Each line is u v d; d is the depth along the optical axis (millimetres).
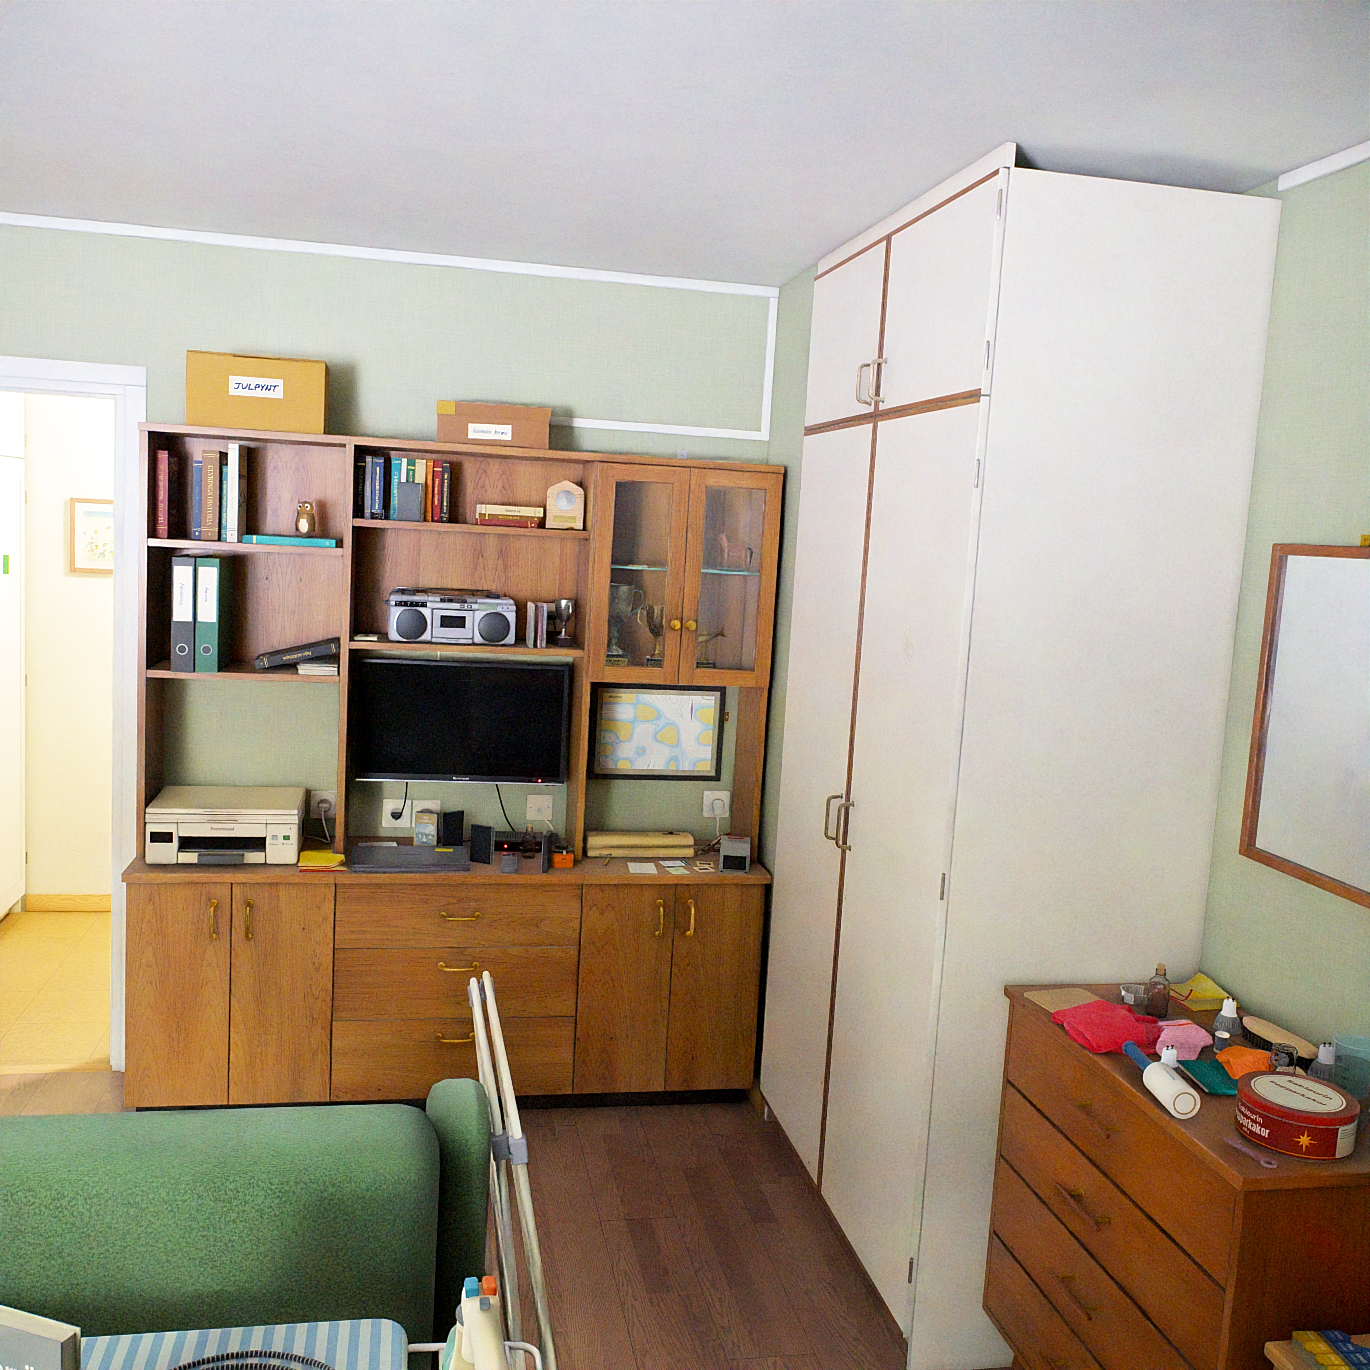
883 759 2987
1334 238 2446
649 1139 3764
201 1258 1489
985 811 2641
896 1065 2846
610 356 4024
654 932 3850
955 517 2630
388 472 3915
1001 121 2360
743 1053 3954
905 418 2922
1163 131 2363
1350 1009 2338
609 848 3974
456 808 4109
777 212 3129
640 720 4182
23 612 5299
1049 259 2520
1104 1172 2308
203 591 3592
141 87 2454
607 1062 3872
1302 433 2517
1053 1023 2471
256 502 3853
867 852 3071
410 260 3858
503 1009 3790
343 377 3880
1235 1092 2183
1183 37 1929
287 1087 3695
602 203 3141
